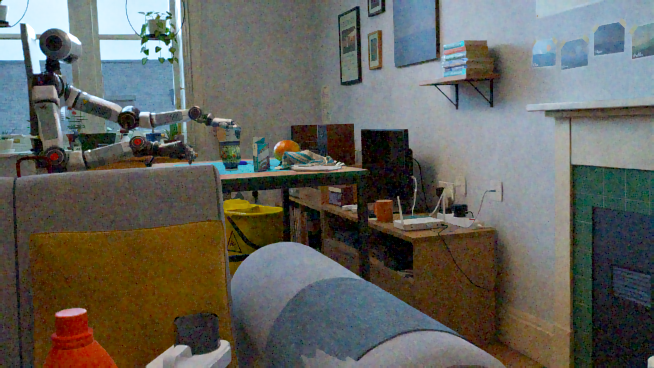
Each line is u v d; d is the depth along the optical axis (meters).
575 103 2.163
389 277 2.951
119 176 1.433
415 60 3.446
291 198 4.510
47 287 1.255
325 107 5.004
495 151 2.822
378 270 3.078
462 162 3.095
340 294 1.125
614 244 2.170
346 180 2.623
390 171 3.459
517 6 2.606
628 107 2.013
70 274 1.258
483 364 0.835
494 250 2.880
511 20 2.650
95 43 4.955
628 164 2.071
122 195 1.417
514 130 2.679
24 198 1.364
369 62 4.059
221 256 1.375
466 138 3.046
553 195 2.468
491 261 2.799
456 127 3.128
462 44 2.731
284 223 3.924
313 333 1.045
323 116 5.063
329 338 0.994
